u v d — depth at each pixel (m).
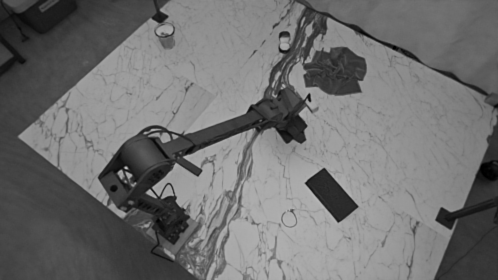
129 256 1.773
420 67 1.437
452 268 1.781
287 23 1.530
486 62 1.281
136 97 1.340
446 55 1.353
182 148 0.669
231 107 1.329
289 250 1.098
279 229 1.127
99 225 1.840
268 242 1.107
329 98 1.357
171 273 1.742
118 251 1.783
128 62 1.415
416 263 1.088
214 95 1.352
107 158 1.224
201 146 0.720
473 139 1.290
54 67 2.296
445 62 1.385
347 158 1.244
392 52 1.470
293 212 1.153
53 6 2.350
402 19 1.362
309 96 0.940
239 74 1.399
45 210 1.869
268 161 1.233
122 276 1.730
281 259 1.085
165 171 0.632
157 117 1.303
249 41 1.478
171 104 1.329
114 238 1.812
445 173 1.226
